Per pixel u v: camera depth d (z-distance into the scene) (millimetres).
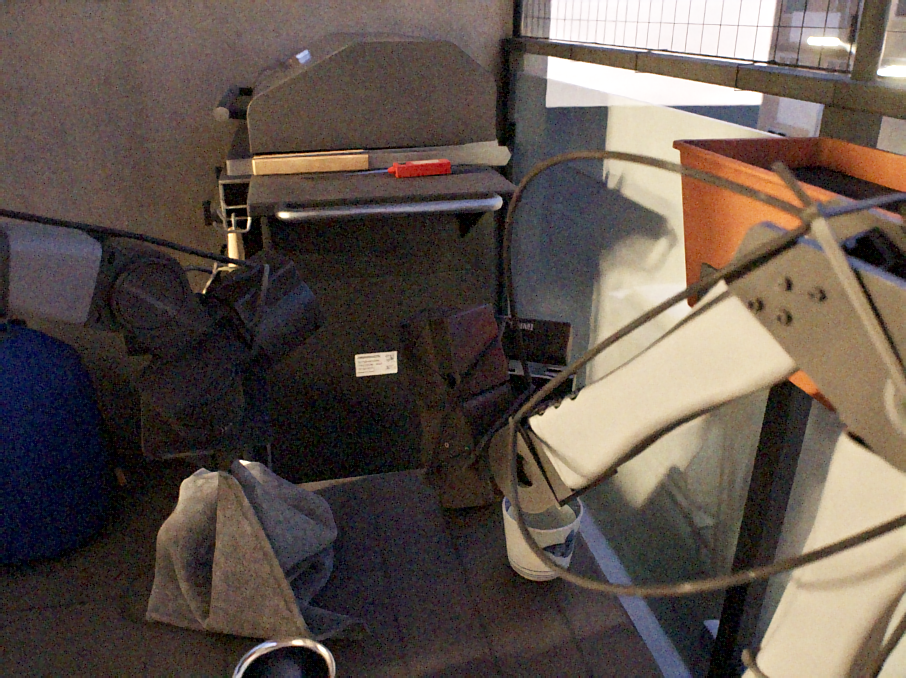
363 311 1195
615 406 378
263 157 1013
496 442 468
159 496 1798
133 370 1808
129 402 1839
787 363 300
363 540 810
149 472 1892
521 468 474
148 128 1592
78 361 1560
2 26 1448
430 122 1096
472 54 1683
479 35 1669
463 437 514
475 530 826
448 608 717
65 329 1728
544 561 321
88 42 1497
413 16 1621
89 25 1485
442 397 506
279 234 1114
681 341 337
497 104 1743
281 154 1068
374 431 1291
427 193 903
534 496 454
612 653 665
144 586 1512
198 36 1541
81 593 1489
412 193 902
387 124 1083
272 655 551
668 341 343
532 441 441
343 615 682
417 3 1612
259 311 515
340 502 872
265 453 1261
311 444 1274
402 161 1039
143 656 1343
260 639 678
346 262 1155
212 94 1594
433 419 517
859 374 268
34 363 1461
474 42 1673
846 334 268
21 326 1525
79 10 1469
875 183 599
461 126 1109
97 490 1625
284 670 560
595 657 661
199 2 1515
